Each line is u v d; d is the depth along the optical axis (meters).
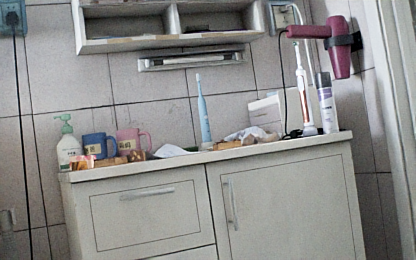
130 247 1.218
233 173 1.330
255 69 1.777
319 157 1.426
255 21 1.684
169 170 1.271
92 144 1.476
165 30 1.650
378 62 1.553
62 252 1.492
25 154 1.484
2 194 1.450
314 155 1.421
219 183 1.314
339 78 1.622
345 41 1.590
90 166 1.384
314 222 1.400
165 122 1.644
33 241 1.467
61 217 1.502
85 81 1.568
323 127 1.470
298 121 1.541
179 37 1.558
